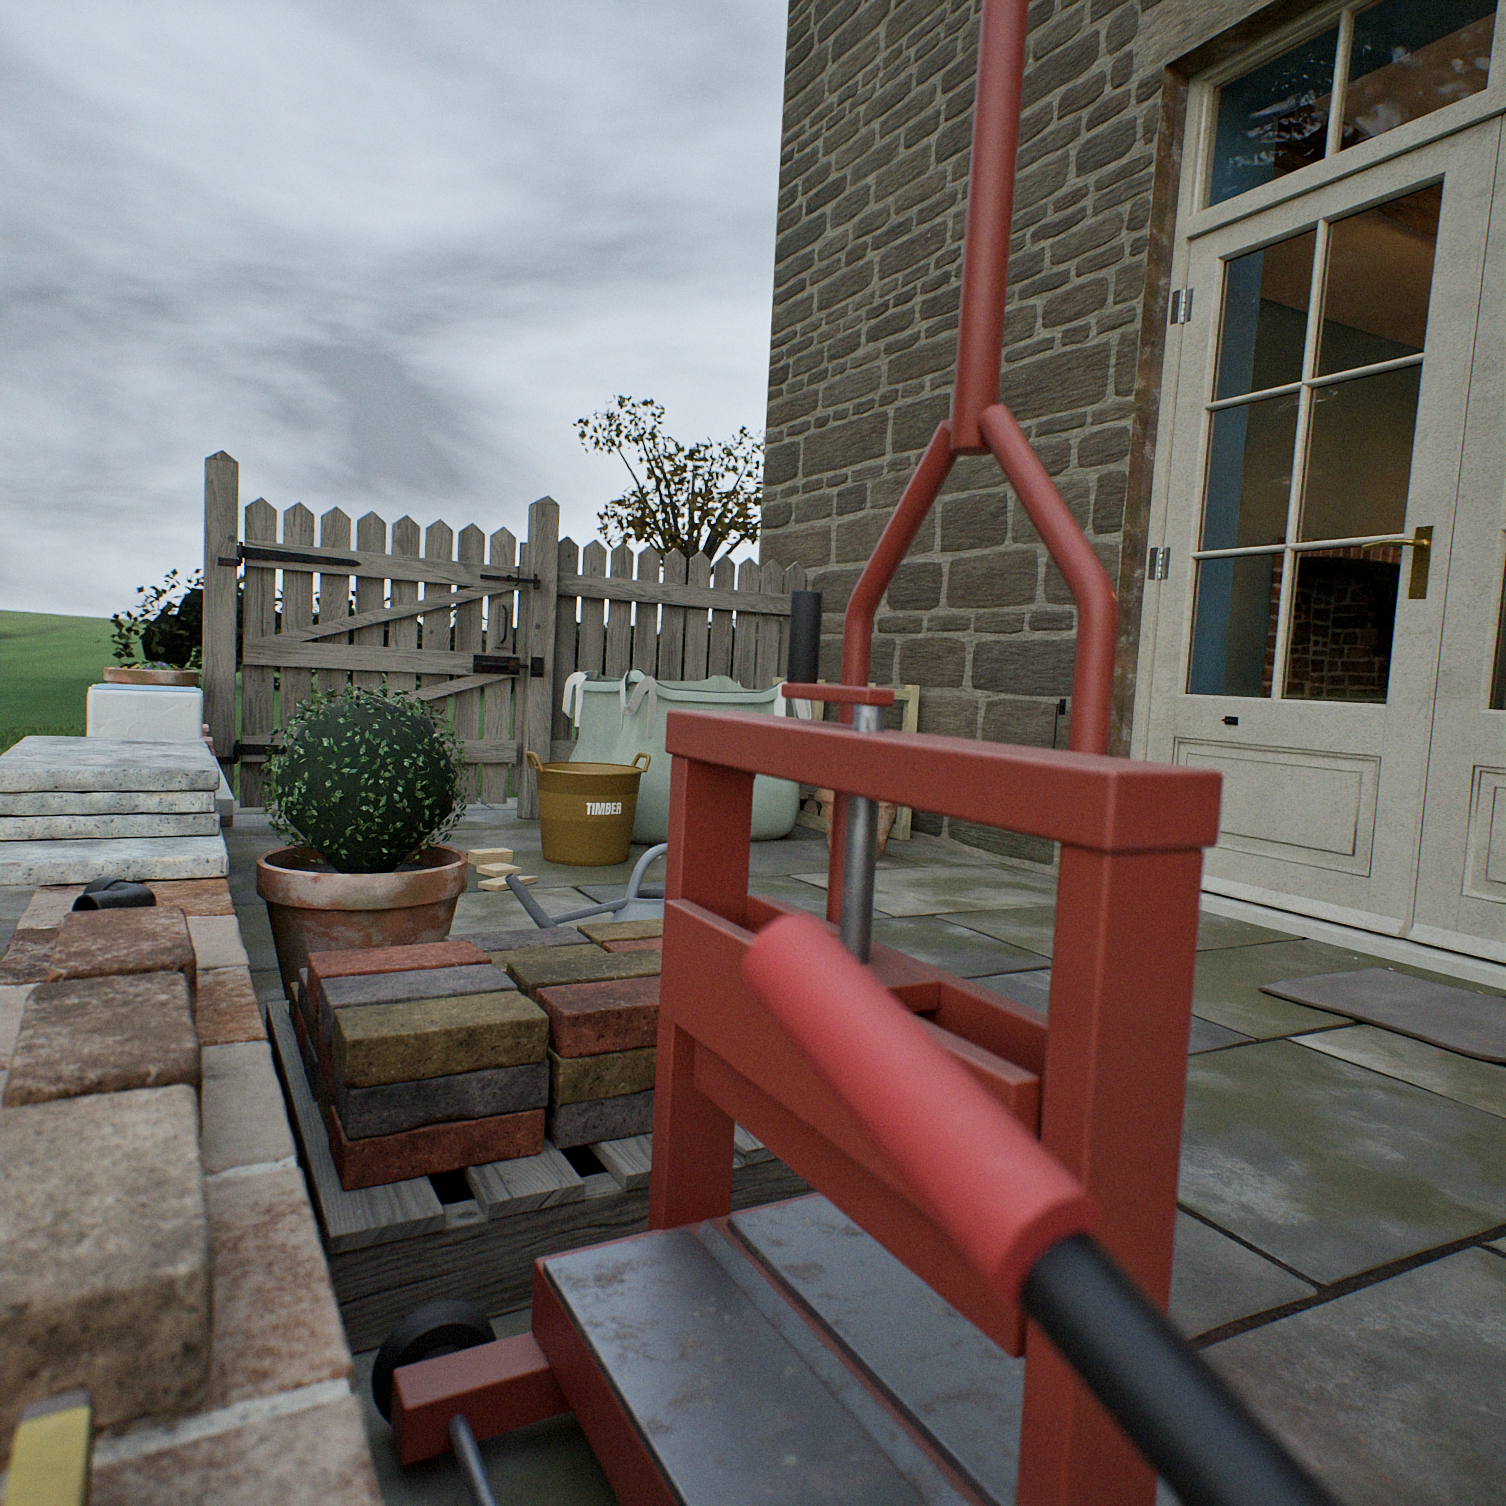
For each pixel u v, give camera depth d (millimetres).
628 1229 1090
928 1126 277
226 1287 561
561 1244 1055
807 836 4169
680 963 878
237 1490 430
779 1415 703
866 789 665
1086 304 3486
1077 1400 522
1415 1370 1036
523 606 4189
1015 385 3770
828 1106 681
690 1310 810
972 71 4006
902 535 817
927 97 4239
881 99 4510
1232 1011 2162
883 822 3710
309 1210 643
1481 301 2578
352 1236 950
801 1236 923
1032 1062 633
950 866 3668
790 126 5170
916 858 3795
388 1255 973
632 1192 1089
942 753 600
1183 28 3182
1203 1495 221
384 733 1723
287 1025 1455
